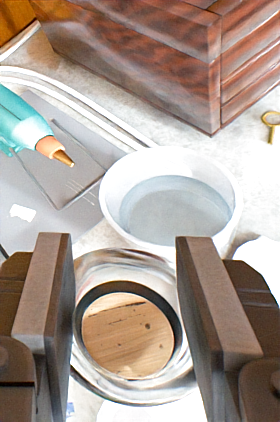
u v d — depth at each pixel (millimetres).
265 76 342
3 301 94
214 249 100
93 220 361
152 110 403
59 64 464
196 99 325
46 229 369
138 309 89
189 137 379
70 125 417
